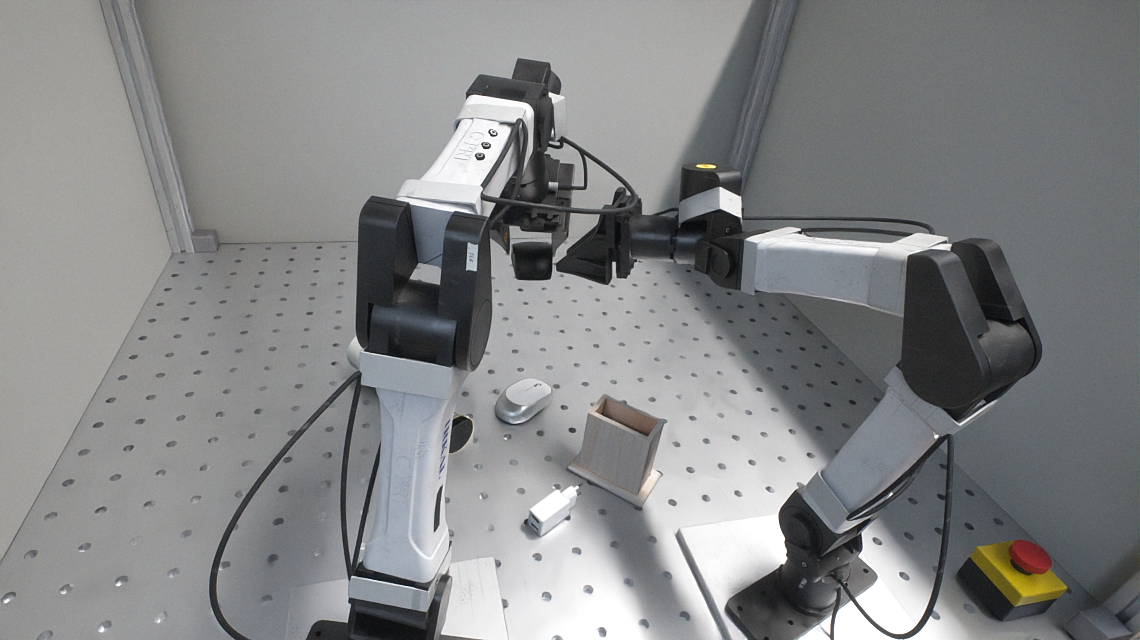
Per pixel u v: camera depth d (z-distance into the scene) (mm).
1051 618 759
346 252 1334
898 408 548
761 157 1424
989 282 505
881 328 1100
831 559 688
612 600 718
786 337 1225
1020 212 850
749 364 1136
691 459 919
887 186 1071
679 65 1327
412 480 501
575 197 1447
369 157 1282
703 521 826
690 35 1297
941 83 959
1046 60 809
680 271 1414
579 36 1245
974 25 902
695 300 1311
